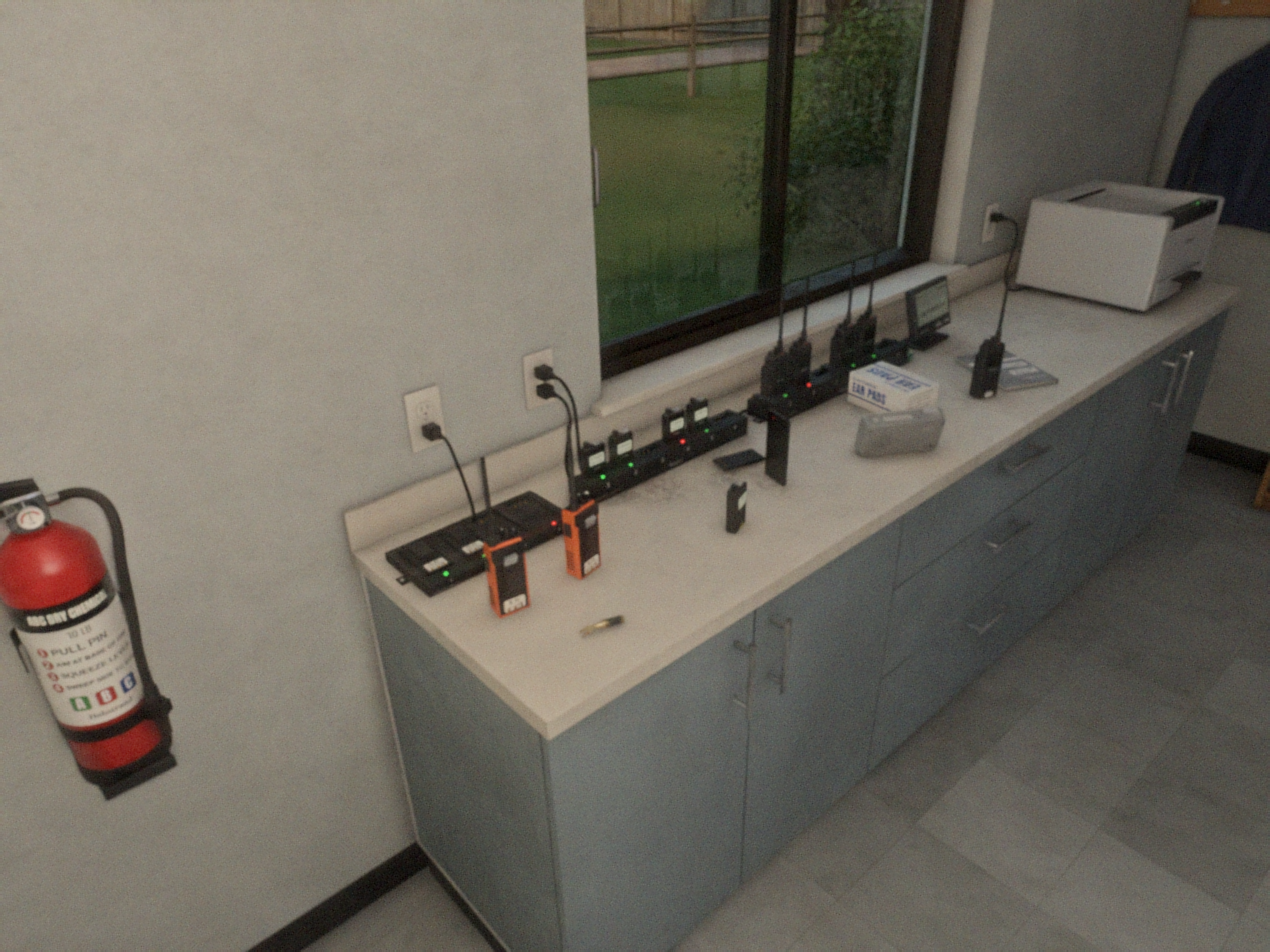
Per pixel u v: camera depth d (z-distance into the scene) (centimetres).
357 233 144.0
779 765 183.0
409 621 155.6
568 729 131.6
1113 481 266.0
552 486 182.1
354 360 151.5
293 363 144.5
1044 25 260.1
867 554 176.0
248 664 158.5
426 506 170.4
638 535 165.4
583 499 150.8
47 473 126.1
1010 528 223.0
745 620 154.1
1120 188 288.5
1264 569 302.5
